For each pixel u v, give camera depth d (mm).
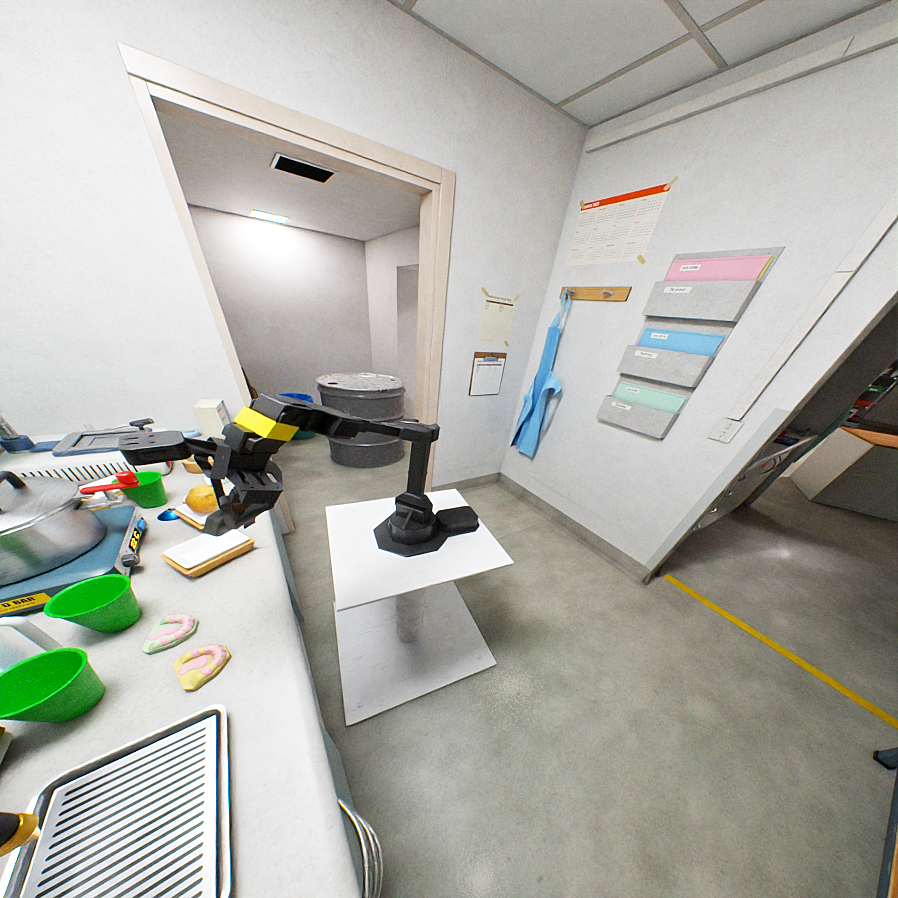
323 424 423
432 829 820
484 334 1672
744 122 967
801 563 2010
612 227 1353
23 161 735
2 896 270
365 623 1318
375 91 955
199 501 719
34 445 816
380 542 845
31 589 495
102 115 752
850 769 1032
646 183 1213
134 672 454
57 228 812
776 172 942
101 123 757
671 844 839
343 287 2859
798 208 926
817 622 1582
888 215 796
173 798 335
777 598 1706
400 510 842
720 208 1062
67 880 284
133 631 507
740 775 988
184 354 1091
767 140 939
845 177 847
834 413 2120
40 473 768
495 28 916
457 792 888
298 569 1556
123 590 516
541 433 2035
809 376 999
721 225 1072
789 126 899
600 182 1345
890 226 805
